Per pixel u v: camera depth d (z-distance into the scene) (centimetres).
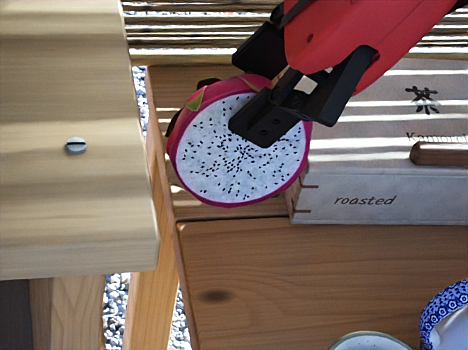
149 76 85.5
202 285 70.8
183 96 84.3
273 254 73.8
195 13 212.1
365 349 61.1
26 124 35.3
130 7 81.3
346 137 73.6
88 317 37.5
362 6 51.9
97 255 32.4
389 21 52.3
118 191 33.7
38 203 32.8
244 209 76.4
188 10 82.9
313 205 74.6
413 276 74.3
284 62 64.7
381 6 51.7
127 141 35.4
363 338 60.3
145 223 32.9
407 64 80.8
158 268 100.3
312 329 69.6
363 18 52.3
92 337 38.5
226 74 87.1
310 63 54.6
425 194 75.2
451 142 72.2
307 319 70.1
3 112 35.5
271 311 70.1
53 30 39.0
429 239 77.2
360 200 74.8
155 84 84.8
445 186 74.8
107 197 33.5
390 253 75.6
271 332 68.9
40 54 37.9
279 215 76.9
